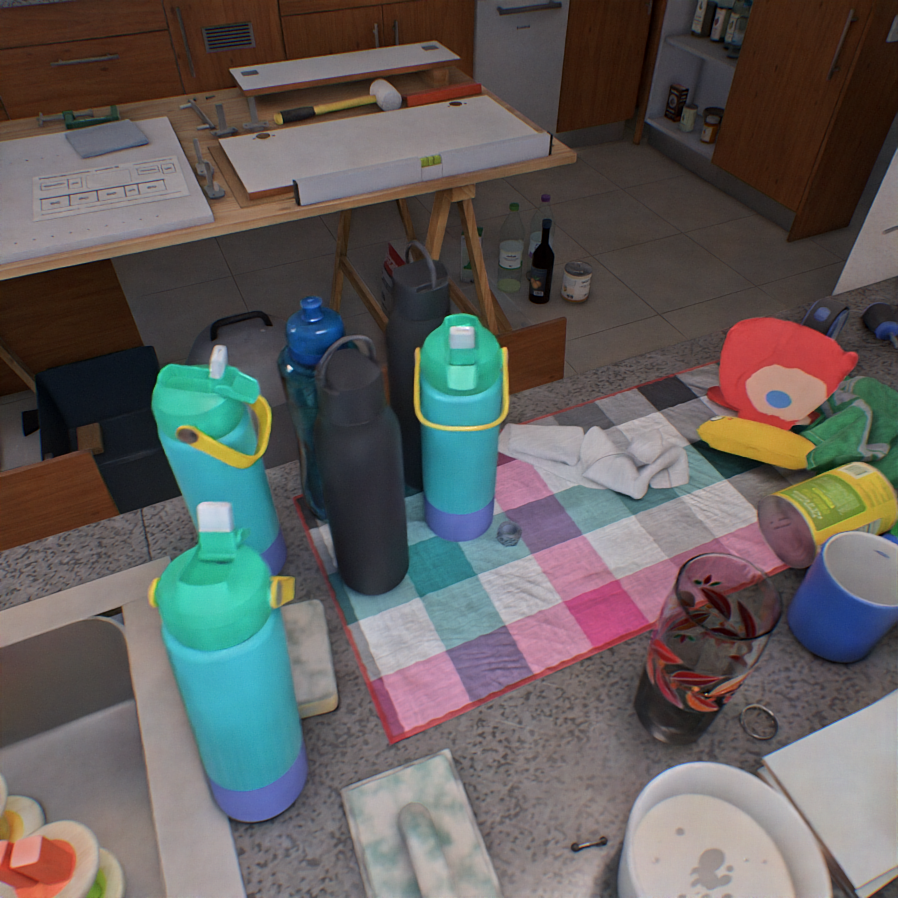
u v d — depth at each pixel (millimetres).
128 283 2725
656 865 484
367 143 1637
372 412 533
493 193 3263
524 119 1798
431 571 708
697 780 503
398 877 506
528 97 3247
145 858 671
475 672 632
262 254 2878
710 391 859
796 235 2941
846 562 650
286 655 478
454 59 1939
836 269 2807
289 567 712
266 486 641
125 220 1390
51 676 701
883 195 1288
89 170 1544
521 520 754
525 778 569
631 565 714
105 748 743
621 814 550
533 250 2643
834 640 618
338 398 516
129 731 756
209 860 526
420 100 1852
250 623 426
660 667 526
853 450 722
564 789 563
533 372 2119
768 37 2754
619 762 578
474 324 606
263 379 1699
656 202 3204
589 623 667
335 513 603
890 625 593
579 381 917
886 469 729
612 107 3482
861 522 675
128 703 777
